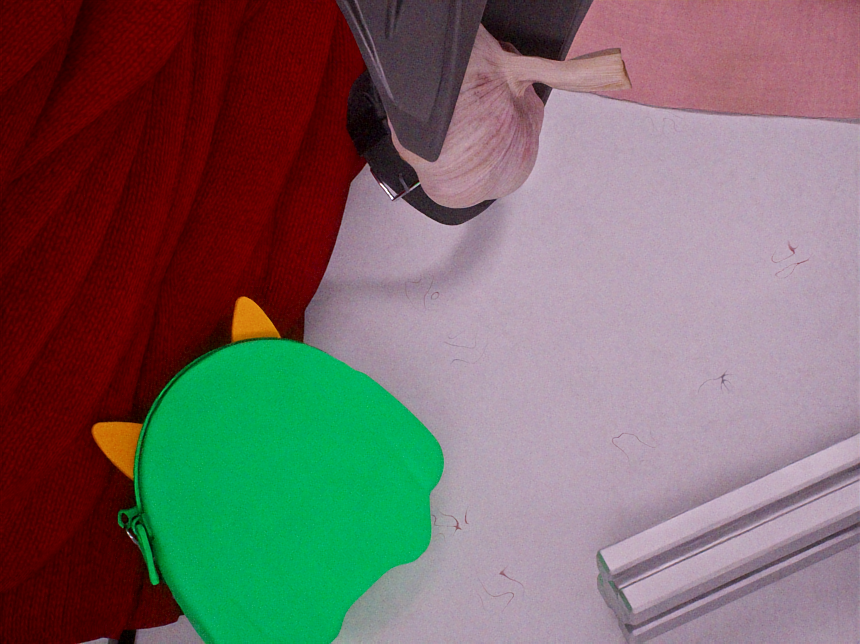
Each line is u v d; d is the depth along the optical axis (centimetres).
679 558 82.3
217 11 87.3
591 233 94.4
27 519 82.5
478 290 93.2
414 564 85.9
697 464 87.5
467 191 62.2
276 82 91.3
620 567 81.8
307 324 92.9
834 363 89.7
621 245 93.9
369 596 85.3
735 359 90.2
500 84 62.0
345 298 93.5
